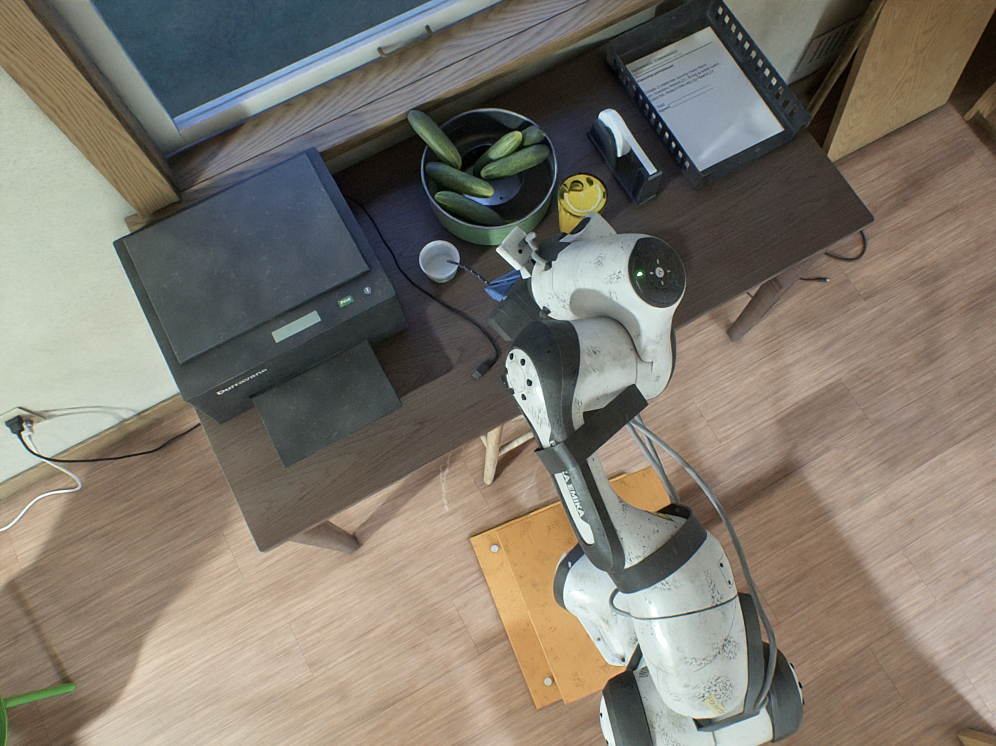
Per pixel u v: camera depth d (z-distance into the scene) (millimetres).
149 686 2004
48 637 2038
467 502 2130
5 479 2064
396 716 1982
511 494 2136
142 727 1977
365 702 1991
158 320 1311
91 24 1132
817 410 2197
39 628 2044
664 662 779
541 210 1492
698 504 2126
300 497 1398
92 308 1597
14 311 1480
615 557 773
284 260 1332
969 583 2066
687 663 767
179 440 2181
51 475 2155
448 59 1496
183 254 1336
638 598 792
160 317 1304
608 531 770
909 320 2270
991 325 2265
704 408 2200
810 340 2254
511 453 2167
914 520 2112
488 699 1992
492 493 2137
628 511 778
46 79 1058
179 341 1292
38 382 1736
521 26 1516
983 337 2255
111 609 2057
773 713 827
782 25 2036
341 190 1567
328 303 1318
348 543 1936
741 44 1619
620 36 1589
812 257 1687
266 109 1492
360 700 1993
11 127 1119
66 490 2131
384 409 1391
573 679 1476
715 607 771
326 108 1467
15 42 989
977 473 2146
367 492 1400
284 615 2051
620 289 779
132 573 2082
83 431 2050
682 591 770
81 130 1163
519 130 1554
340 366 1413
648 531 776
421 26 1481
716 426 2186
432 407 1443
